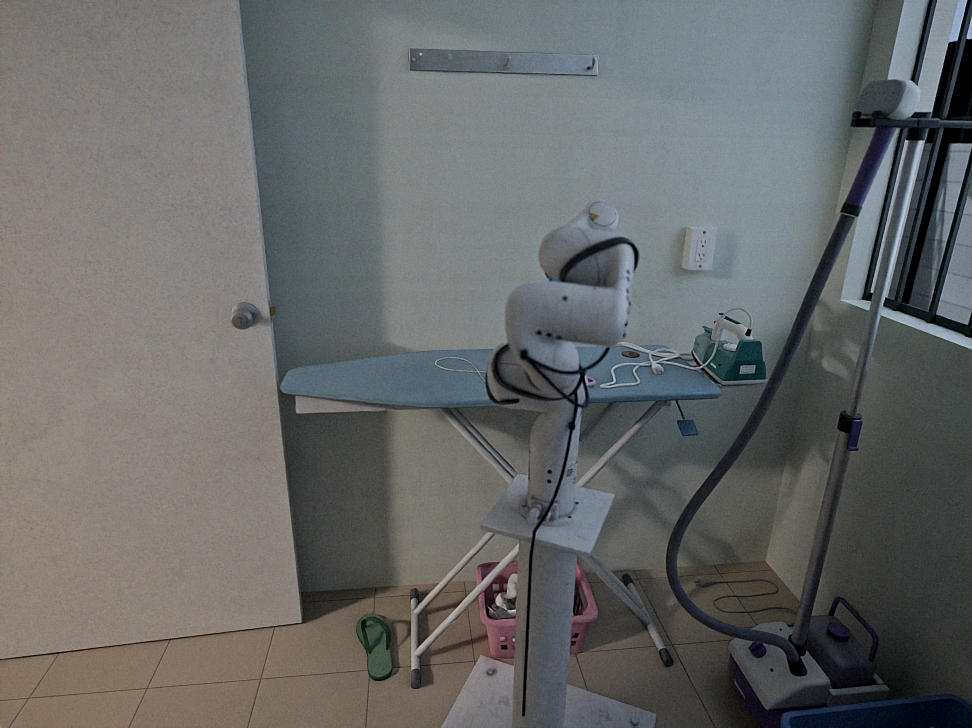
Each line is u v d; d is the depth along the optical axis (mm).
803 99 1728
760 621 1985
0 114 1348
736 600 2074
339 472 1944
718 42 1651
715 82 1684
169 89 1392
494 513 1253
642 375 1619
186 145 1435
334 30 1534
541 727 1394
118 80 1368
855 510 1799
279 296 1738
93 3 1314
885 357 1670
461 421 1696
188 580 1812
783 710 1528
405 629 1928
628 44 1626
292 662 1800
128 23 1337
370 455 1937
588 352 1787
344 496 1975
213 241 1516
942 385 1492
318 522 1995
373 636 1881
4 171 1385
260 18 1507
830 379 1892
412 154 1653
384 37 1552
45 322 1505
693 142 1731
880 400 1691
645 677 1770
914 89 1100
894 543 1655
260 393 1665
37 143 1379
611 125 1689
